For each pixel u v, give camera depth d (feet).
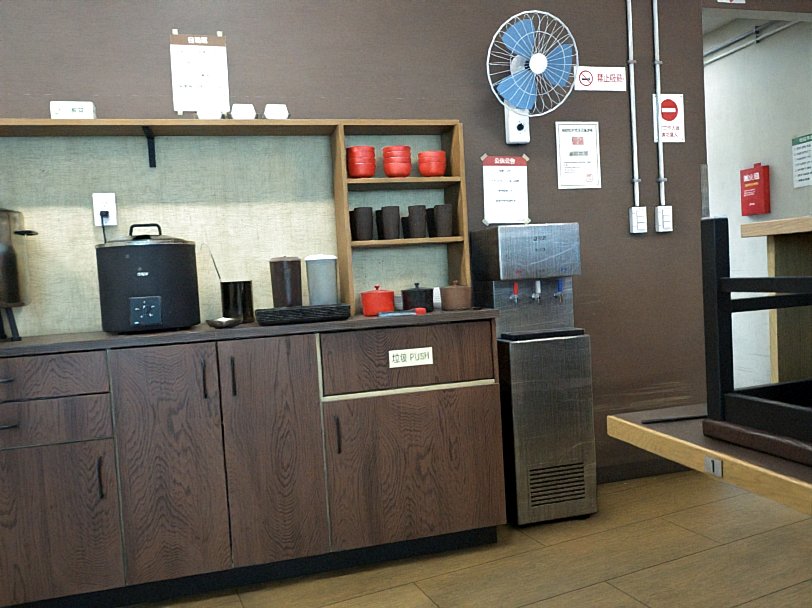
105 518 6.887
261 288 8.761
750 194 13.941
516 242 8.625
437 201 9.344
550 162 9.834
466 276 8.716
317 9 8.883
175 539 7.073
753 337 14.356
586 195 10.005
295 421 7.358
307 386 7.379
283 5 8.768
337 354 7.517
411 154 9.224
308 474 7.416
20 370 6.636
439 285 9.394
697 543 7.912
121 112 8.305
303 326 7.339
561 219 9.912
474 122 9.507
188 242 7.532
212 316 8.614
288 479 7.360
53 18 8.073
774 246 4.868
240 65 8.653
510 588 7.072
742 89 14.170
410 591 7.136
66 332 8.175
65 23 8.109
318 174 8.903
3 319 7.992
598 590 6.918
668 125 10.311
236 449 7.204
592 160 9.994
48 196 8.072
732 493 9.501
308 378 7.379
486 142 9.565
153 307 7.169
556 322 9.101
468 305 8.232
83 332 8.172
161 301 7.238
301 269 8.888
